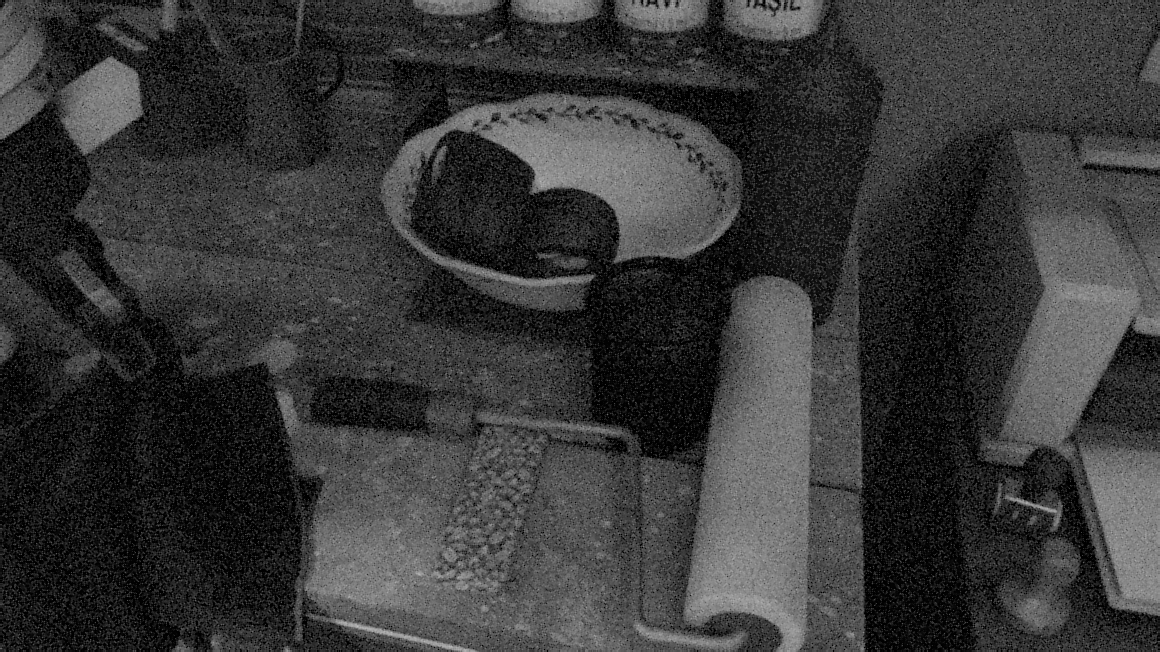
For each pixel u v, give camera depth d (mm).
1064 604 596
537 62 717
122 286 418
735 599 411
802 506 466
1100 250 621
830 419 579
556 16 700
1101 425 661
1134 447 680
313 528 516
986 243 762
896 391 1063
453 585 478
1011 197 706
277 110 799
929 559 785
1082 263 609
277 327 660
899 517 937
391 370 622
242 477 537
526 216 672
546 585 484
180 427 573
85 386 566
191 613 489
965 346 789
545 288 569
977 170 859
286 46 838
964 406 765
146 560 498
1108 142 741
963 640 618
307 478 544
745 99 826
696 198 701
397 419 555
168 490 488
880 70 818
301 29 782
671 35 686
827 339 641
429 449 563
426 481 543
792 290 594
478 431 575
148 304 684
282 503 526
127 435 512
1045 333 615
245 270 717
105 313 412
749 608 412
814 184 559
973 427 730
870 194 903
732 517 448
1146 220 684
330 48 897
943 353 819
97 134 420
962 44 786
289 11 867
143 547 498
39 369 627
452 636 477
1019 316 648
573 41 713
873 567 1042
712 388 551
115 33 453
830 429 572
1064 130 814
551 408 590
